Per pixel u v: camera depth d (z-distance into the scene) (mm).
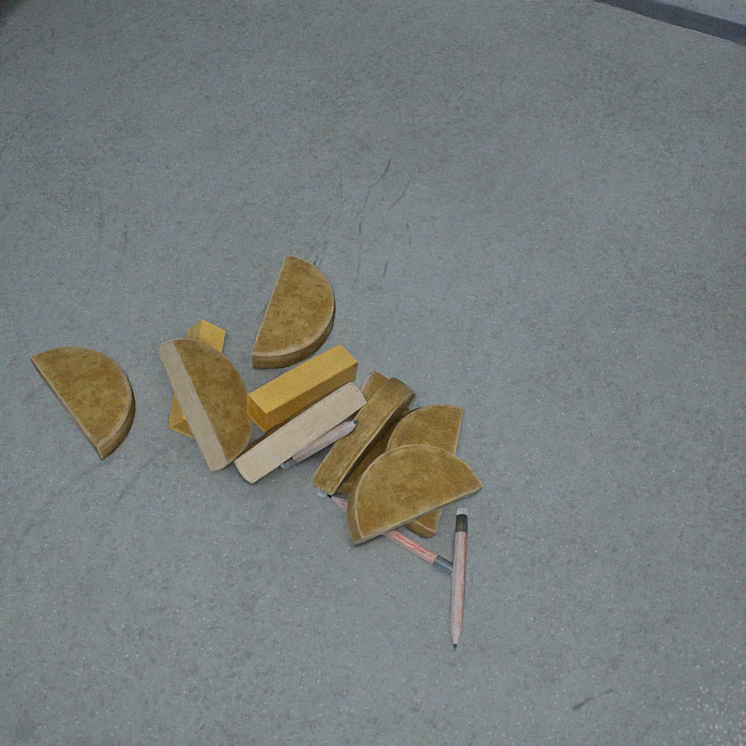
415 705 1103
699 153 1444
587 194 1413
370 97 1495
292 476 1225
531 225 1389
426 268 1359
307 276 1318
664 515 1199
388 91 1500
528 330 1314
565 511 1202
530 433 1248
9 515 1205
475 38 1547
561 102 1489
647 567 1171
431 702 1104
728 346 1302
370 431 1138
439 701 1104
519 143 1454
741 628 1138
